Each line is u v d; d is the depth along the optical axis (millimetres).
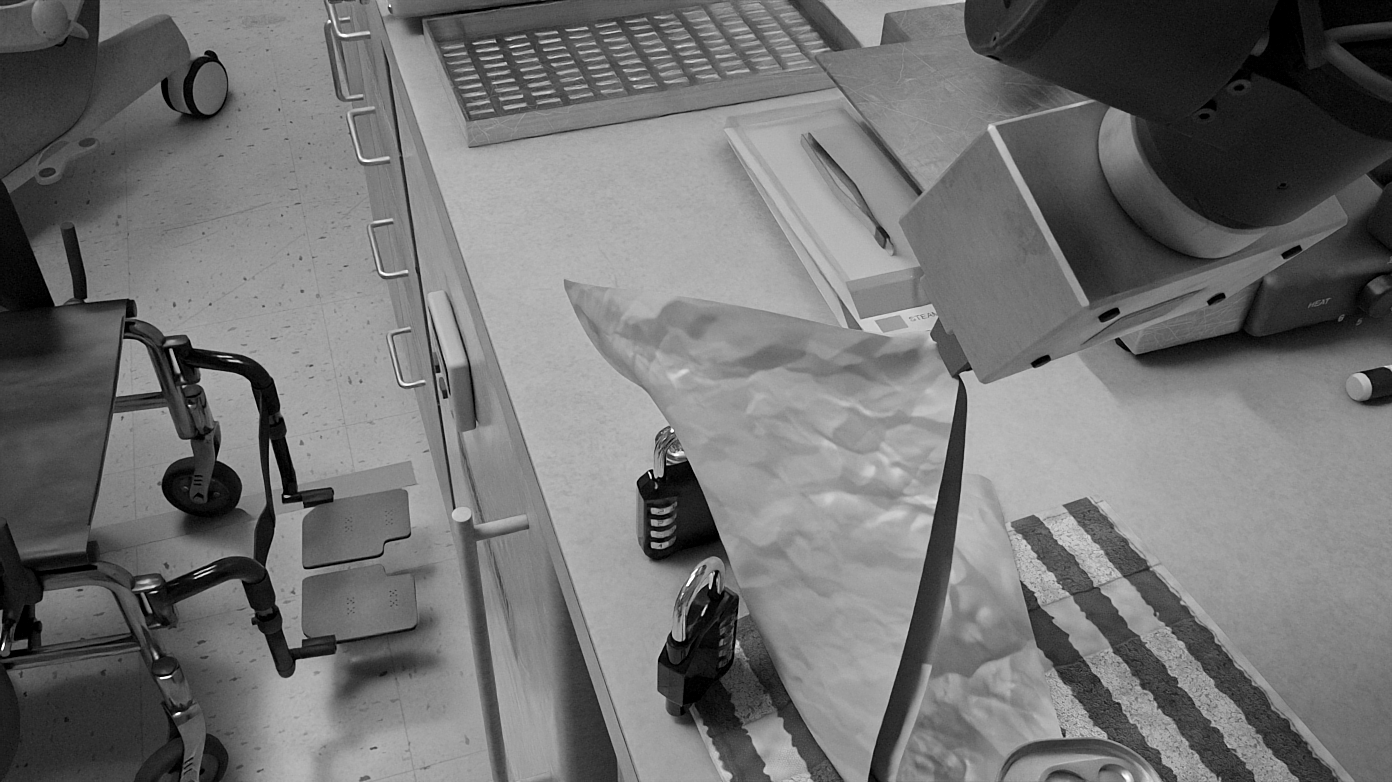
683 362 511
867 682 481
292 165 2435
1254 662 564
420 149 887
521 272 753
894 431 489
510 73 919
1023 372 701
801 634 500
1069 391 690
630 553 599
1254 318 705
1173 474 647
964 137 778
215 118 2549
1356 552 613
